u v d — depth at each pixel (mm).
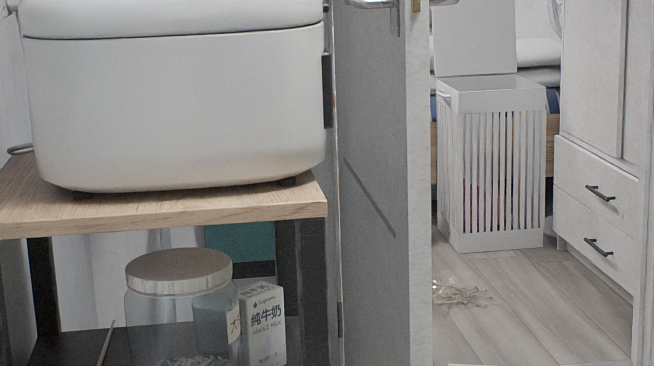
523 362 2629
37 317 1402
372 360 1971
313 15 1080
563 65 3336
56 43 1027
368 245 1925
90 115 1039
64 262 1844
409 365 1596
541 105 3410
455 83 3668
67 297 1852
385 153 1681
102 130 1042
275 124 1069
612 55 2938
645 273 2499
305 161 1102
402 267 1599
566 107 3334
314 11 1081
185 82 1037
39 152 1082
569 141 3303
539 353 2680
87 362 1320
